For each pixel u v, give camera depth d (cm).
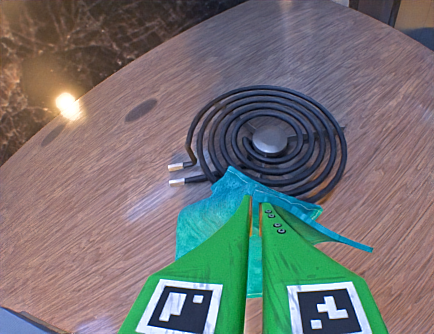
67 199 33.5
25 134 44.9
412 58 31.0
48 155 40.8
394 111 27.1
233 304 5.1
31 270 28.3
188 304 5.0
